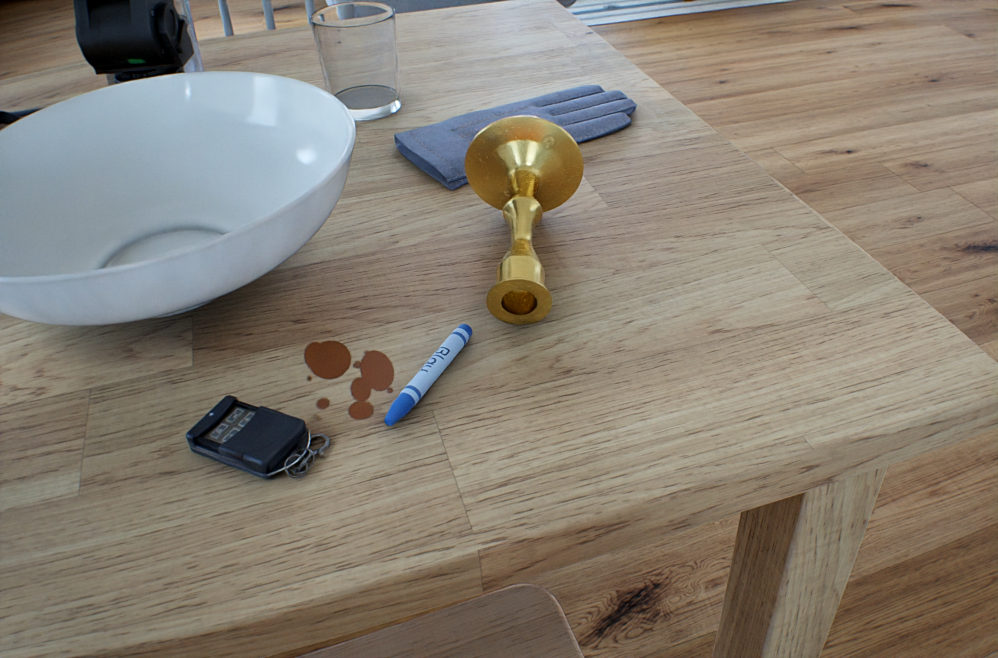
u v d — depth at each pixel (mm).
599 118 756
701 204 650
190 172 633
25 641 343
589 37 975
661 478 421
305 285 567
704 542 1282
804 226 620
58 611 357
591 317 532
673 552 1267
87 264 561
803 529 557
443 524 400
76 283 412
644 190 670
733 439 443
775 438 443
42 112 591
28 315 436
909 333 514
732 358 497
